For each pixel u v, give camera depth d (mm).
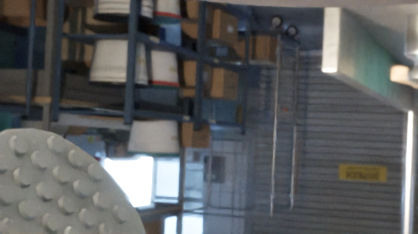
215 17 5493
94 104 4628
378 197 8339
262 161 8775
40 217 111
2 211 106
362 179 8400
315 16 6498
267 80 8802
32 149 115
